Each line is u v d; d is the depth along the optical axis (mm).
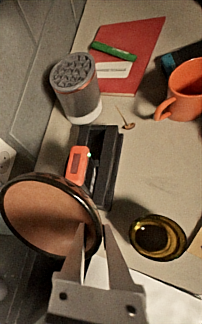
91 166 377
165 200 402
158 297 445
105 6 594
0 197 291
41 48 489
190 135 409
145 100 470
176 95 361
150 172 427
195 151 398
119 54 503
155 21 492
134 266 400
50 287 1002
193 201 380
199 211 372
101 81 523
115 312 134
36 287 825
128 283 159
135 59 488
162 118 413
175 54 437
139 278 470
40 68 504
